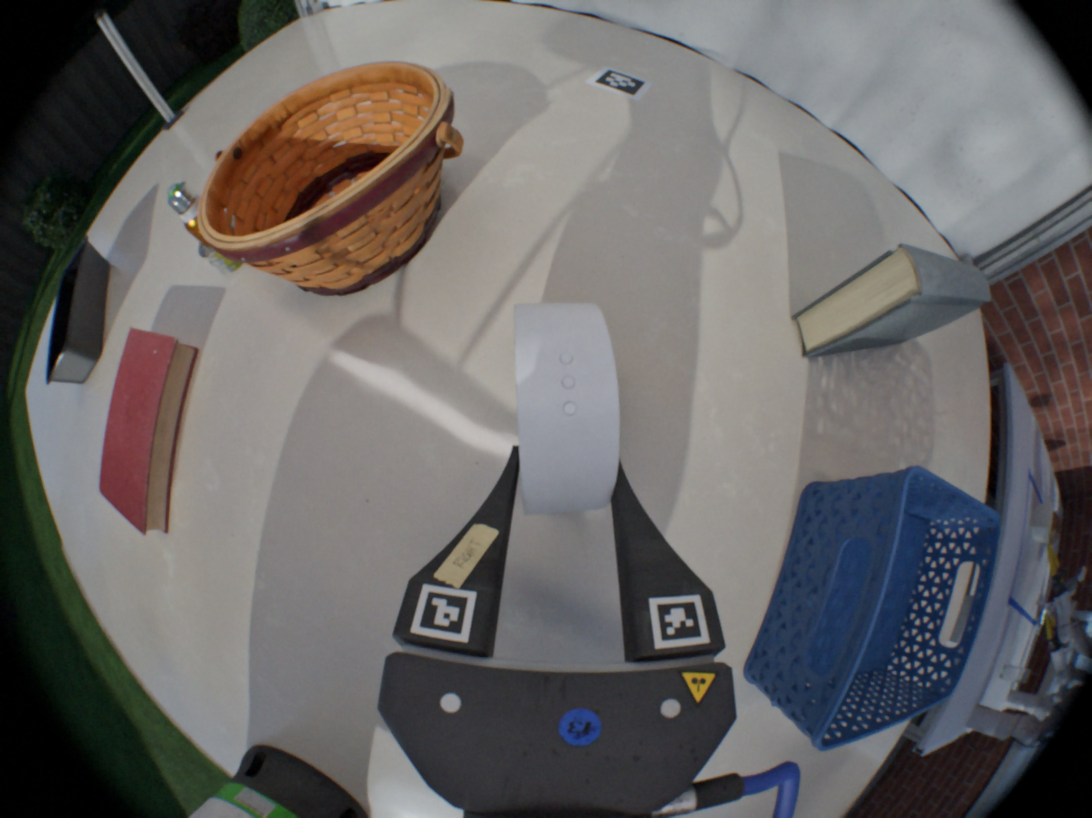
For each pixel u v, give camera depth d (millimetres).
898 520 138
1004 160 162
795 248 312
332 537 219
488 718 64
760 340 280
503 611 219
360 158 274
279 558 209
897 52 189
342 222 161
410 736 56
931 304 161
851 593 229
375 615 209
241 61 382
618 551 131
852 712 135
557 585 226
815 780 172
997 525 148
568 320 154
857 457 265
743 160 338
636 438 253
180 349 215
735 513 246
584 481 146
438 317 261
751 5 275
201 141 306
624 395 259
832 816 142
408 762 175
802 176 348
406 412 244
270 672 180
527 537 232
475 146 306
